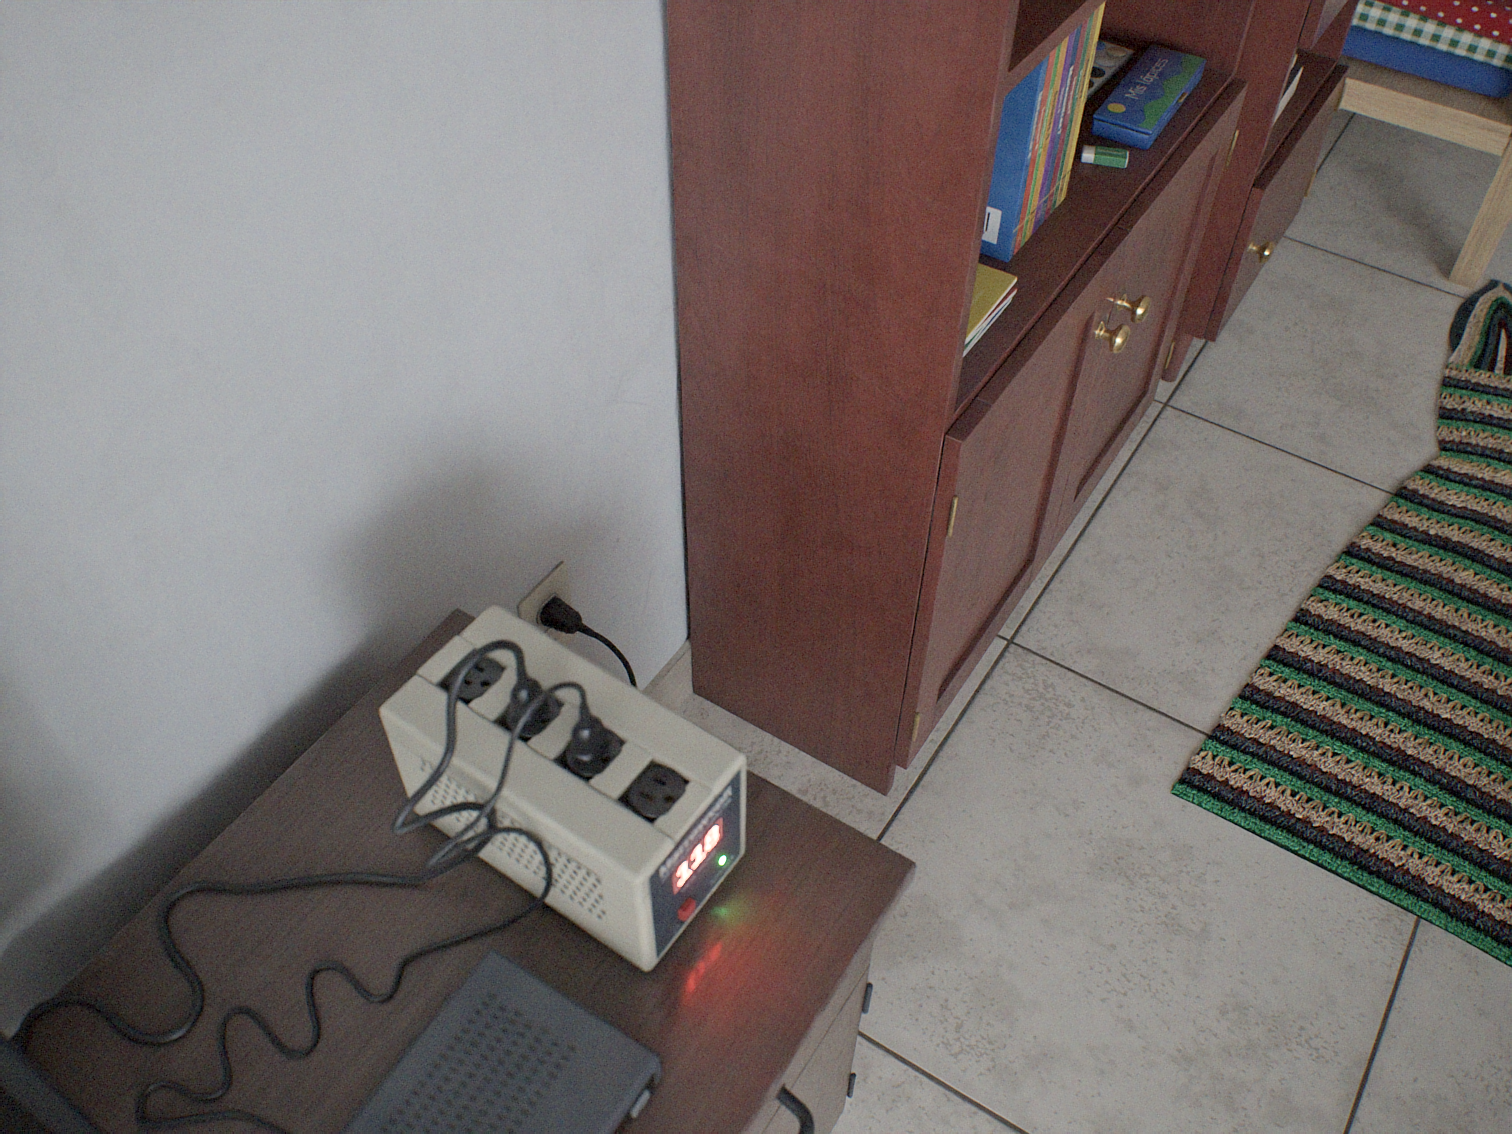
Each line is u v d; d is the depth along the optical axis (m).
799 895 0.878
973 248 1.006
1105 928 1.467
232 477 0.850
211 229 0.753
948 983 1.423
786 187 1.067
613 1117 0.744
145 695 0.863
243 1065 0.795
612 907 0.794
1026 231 1.312
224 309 0.786
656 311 1.228
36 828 0.827
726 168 1.090
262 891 0.875
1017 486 1.436
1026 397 1.270
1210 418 2.046
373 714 0.973
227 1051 0.801
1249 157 1.763
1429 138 2.633
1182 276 1.736
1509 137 2.097
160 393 0.771
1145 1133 1.315
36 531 0.735
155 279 0.734
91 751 0.841
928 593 1.296
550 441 1.165
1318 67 2.004
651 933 0.803
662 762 0.802
